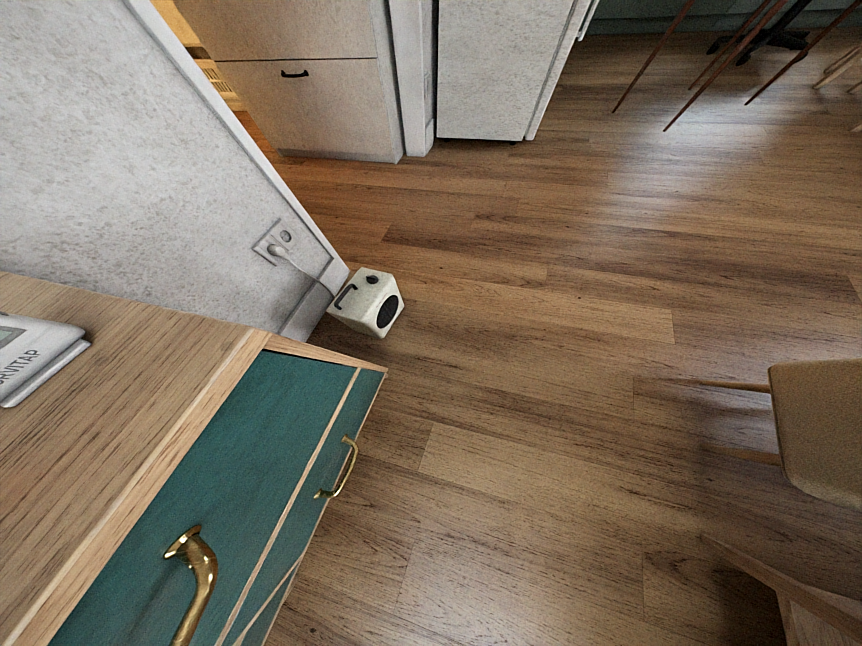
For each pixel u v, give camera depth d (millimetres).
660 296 780
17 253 251
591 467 574
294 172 1310
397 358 745
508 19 845
